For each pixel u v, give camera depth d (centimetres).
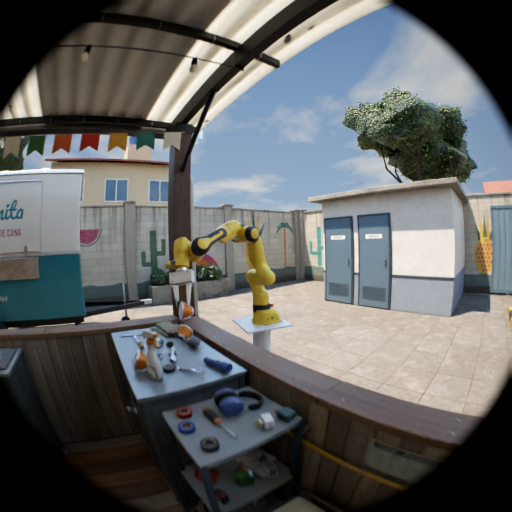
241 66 118.1
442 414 48.7
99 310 368.8
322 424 75.9
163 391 84.2
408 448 47.1
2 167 533.9
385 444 53.5
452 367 208.4
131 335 142.9
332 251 616.3
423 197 419.4
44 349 119.6
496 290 427.3
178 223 183.0
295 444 76.6
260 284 176.3
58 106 134.0
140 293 671.7
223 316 536.6
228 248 836.5
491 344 221.0
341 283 596.9
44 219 268.3
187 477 75.3
